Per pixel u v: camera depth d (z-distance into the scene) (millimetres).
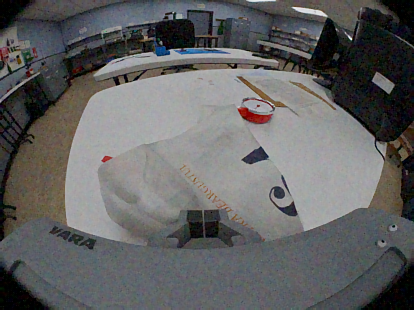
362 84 222
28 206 451
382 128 208
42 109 1312
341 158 191
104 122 231
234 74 423
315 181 161
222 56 685
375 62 130
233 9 3011
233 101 286
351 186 150
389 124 179
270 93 325
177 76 390
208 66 2419
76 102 1510
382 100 177
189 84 343
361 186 147
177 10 2626
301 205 138
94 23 1811
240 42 4194
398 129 149
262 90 334
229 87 338
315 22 2249
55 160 809
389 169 831
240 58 699
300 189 154
